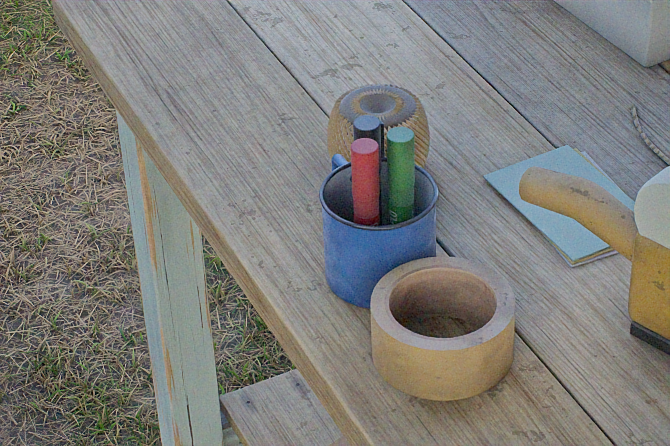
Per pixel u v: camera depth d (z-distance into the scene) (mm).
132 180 1788
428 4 1654
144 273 1868
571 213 1255
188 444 1998
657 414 1203
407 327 1285
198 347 1920
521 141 1469
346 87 1545
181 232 1817
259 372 2355
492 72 1555
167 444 2030
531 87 1534
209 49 1604
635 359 1248
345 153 1391
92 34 1633
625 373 1237
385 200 1341
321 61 1581
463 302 1279
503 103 1515
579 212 1248
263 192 1425
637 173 1427
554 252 1349
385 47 1596
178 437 1985
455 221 1384
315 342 1275
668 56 1557
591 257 1337
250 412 2021
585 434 1190
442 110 1510
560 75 1547
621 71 1549
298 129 1495
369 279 1282
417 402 1221
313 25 1631
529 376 1238
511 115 1500
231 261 1381
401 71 1562
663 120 1486
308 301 1313
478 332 1206
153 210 1784
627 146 1457
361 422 1207
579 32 1604
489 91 1531
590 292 1309
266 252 1362
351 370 1250
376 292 1244
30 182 2735
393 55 1584
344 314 1299
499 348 1214
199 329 1906
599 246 1343
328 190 1305
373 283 1284
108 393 2338
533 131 1480
